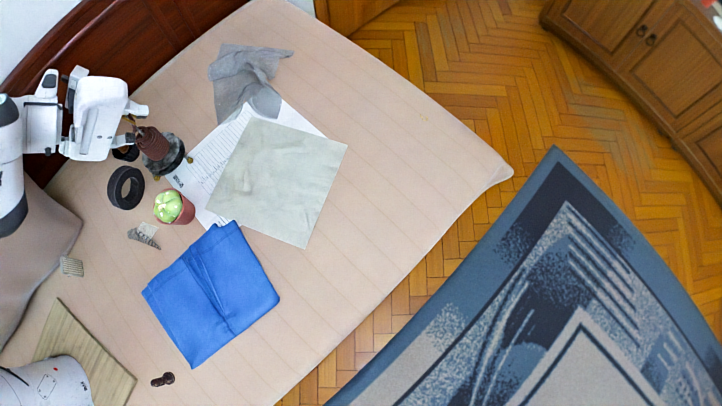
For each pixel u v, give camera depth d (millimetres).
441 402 921
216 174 628
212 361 524
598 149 1152
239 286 554
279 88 680
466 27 1354
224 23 753
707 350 844
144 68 724
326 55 700
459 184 599
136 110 440
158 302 550
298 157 626
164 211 528
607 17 1004
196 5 705
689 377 825
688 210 1047
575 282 1001
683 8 679
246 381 513
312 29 728
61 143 418
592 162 1136
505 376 930
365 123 644
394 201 594
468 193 600
